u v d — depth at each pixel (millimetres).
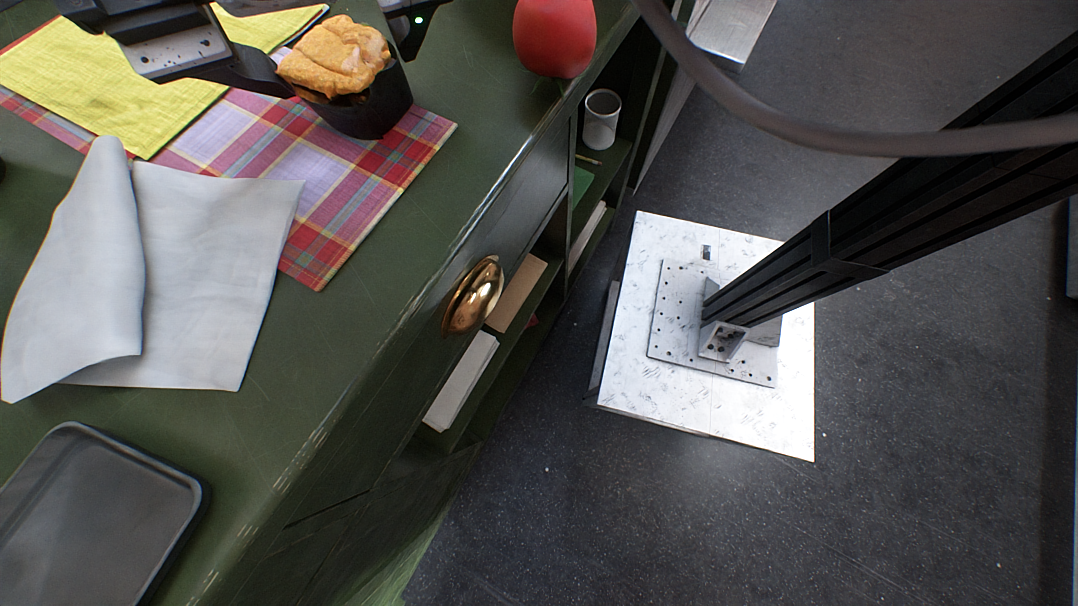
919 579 901
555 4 203
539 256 692
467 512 952
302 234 219
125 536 163
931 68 1547
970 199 232
